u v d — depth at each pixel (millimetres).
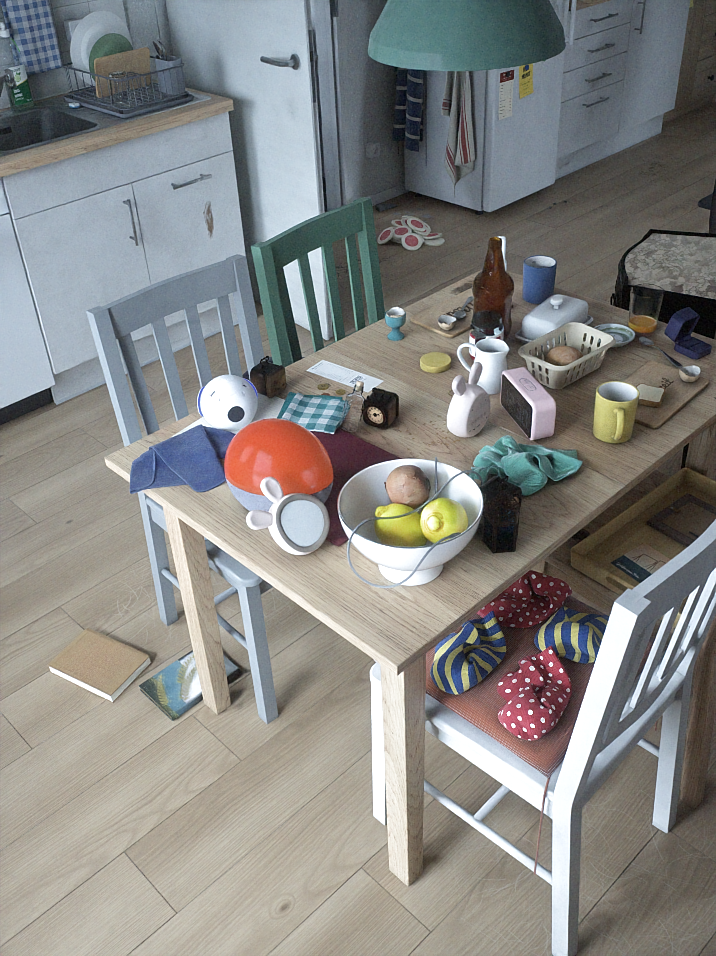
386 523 1479
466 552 1569
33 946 1830
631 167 5283
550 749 1559
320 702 2286
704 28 5727
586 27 4730
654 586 1241
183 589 2059
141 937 1834
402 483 1502
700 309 2369
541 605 1807
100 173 3169
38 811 2076
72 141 3057
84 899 1904
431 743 2172
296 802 2063
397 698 1568
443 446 1824
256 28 3299
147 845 1995
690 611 1457
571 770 1457
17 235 3060
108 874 1946
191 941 1823
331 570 1549
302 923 1841
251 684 2343
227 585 2642
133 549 2790
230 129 3698
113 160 3184
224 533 1641
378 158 4893
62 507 2975
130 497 3000
